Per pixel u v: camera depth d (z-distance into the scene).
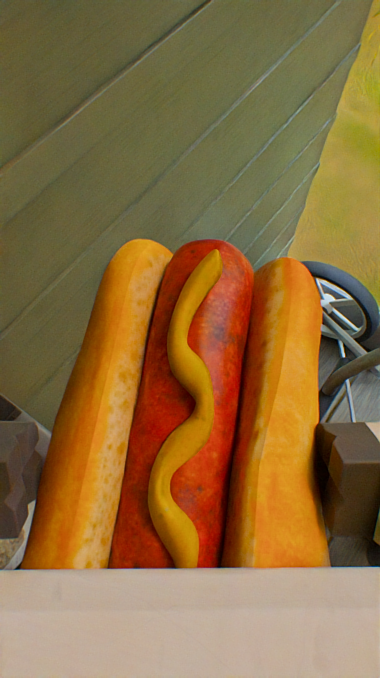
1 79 0.221
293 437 0.087
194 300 0.089
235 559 0.081
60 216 0.317
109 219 0.371
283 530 0.082
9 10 0.205
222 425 0.090
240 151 0.520
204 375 0.085
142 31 0.282
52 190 0.295
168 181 0.411
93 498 0.083
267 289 0.099
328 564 0.090
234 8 0.344
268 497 0.082
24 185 0.267
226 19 0.343
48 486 0.091
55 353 0.423
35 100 0.244
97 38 0.255
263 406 0.087
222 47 0.367
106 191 0.346
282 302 0.095
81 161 0.303
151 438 0.088
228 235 0.656
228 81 0.406
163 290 0.100
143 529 0.083
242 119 0.467
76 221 0.335
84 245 0.362
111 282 0.099
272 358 0.091
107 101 0.286
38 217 0.299
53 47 0.235
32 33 0.221
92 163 0.313
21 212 0.283
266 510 0.081
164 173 0.402
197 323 0.092
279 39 0.443
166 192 0.419
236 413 0.095
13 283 0.315
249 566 0.079
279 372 0.089
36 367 0.408
